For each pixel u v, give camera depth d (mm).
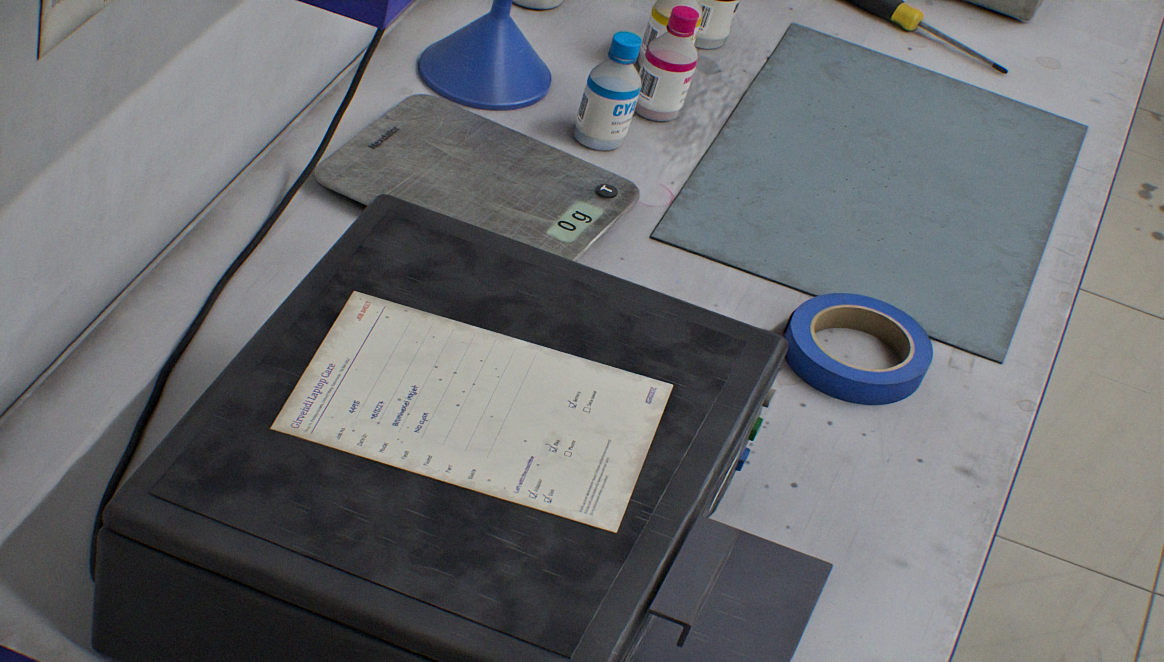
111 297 1500
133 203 1459
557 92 1821
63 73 1247
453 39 1789
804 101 1881
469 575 1157
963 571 1452
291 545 1148
